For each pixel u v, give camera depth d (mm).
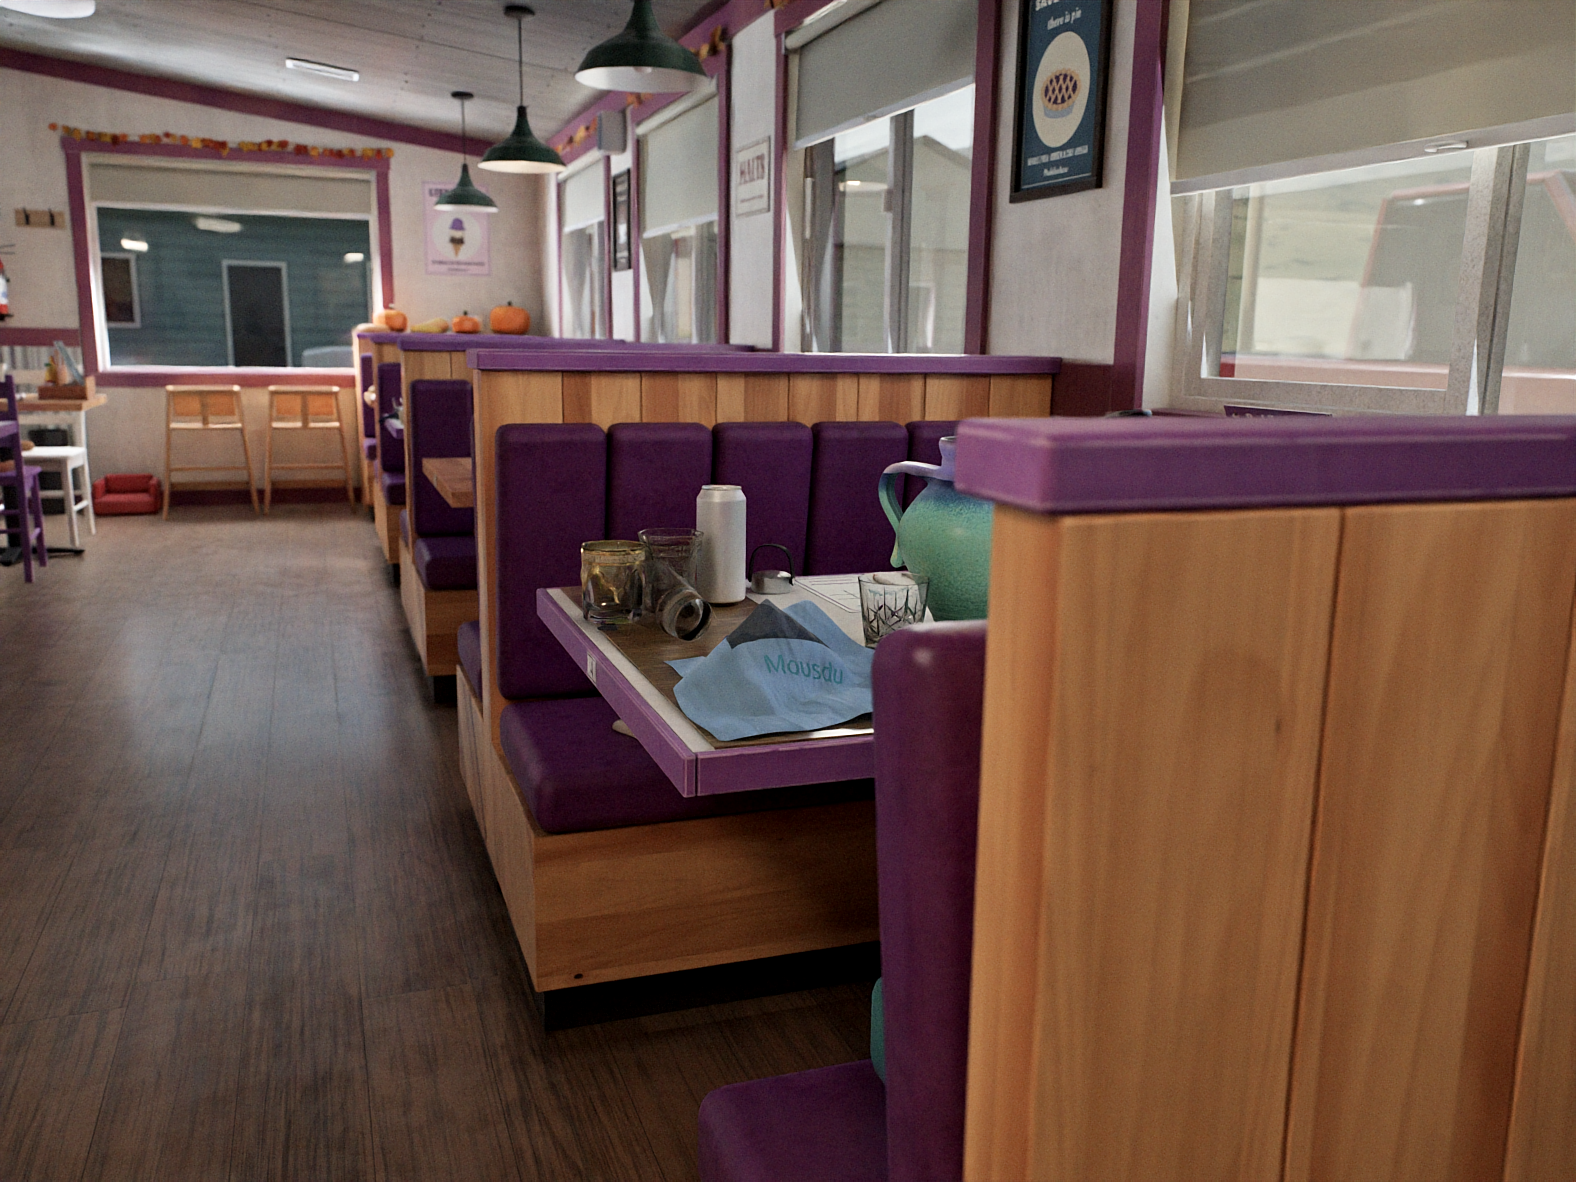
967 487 595
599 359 2368
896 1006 739
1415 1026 660
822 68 3917
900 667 716
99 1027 2127
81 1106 1914
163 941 2422
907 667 711
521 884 2148
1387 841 631
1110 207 2529
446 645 3893
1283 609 584
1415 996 656
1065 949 578
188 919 2513
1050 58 2697
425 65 6356
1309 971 629
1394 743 621
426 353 4196
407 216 8305
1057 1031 585
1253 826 601
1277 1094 636
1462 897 654
